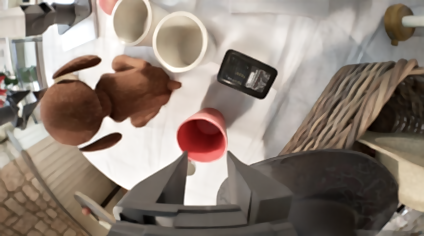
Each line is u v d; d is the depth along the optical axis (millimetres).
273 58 258
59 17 202
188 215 50
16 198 449
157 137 399
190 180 461
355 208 146
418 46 146
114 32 187
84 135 145
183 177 108
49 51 328
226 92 307
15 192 449
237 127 340
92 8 241
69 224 1026
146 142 417
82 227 1176
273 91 287
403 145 166
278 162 161
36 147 621
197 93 319
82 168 1167
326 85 258
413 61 81
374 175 120
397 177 110
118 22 191
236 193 94
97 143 182
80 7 230
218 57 276
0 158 382
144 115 310
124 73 219
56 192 832
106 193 1706
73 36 278
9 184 406
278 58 256
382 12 154
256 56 263
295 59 247
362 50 206
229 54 236
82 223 1207
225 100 315
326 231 126
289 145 313
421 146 130
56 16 193
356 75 179
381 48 189
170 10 245
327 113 220
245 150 366
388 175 111
